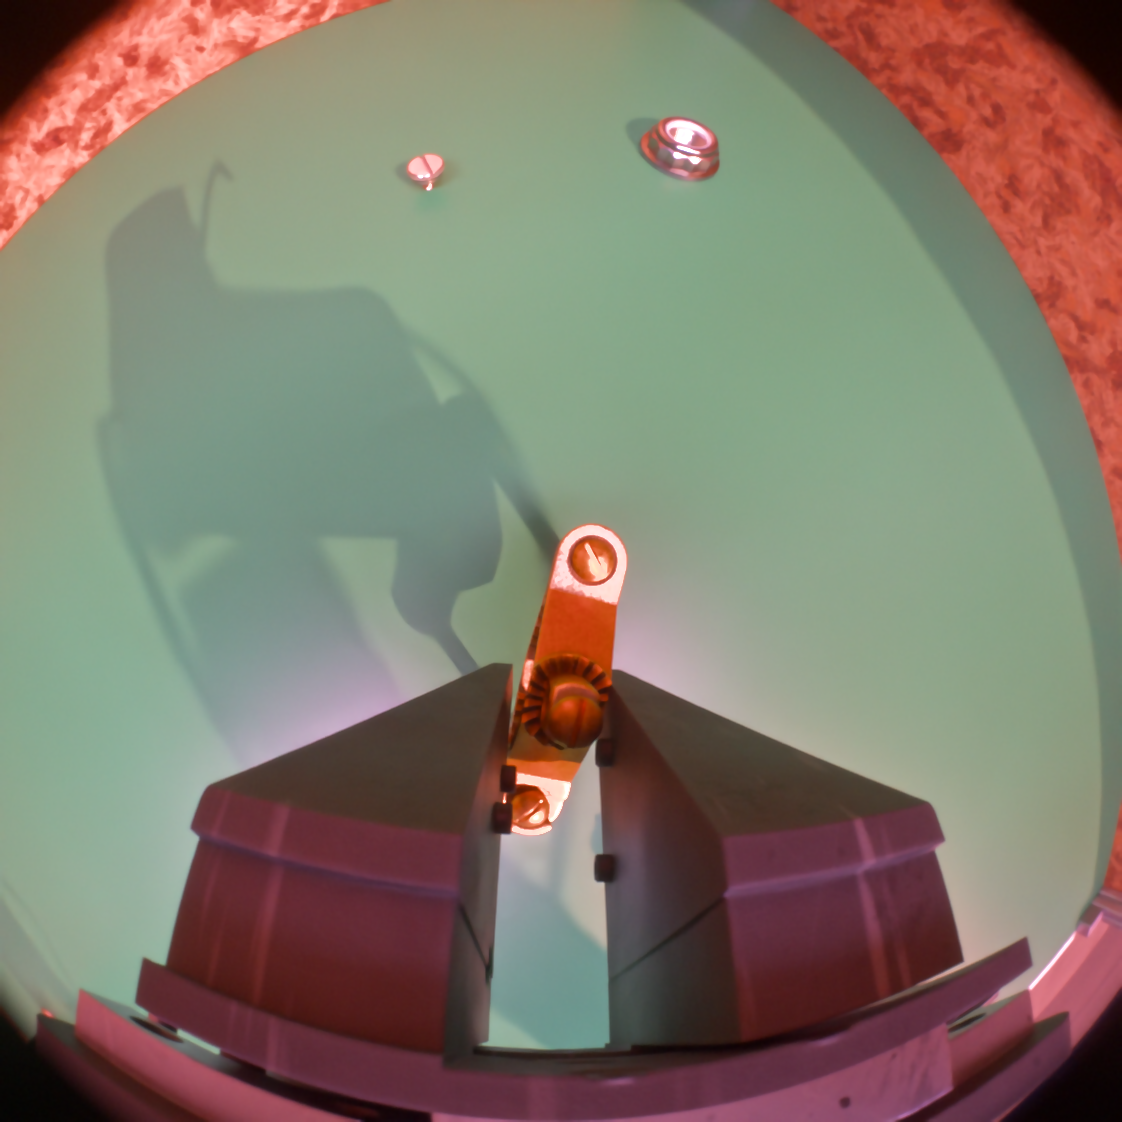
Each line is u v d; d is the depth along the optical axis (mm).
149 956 148
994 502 205
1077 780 216
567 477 180
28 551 151
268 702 166
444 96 181
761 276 193
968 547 201
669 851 52
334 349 173
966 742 198
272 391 170
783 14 216
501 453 178
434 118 180
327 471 171
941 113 187
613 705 102
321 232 173
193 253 165
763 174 197
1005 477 207
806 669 188
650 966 52
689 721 78
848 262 199
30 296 149
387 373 175
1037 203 167
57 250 151
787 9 213
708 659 184
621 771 87
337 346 173
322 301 173
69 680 153
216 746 163
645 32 196
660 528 183
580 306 183
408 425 175
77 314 156
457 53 182
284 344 171
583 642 115
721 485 186
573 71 189
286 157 171
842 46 209
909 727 194
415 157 178
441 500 176
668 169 186
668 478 184
